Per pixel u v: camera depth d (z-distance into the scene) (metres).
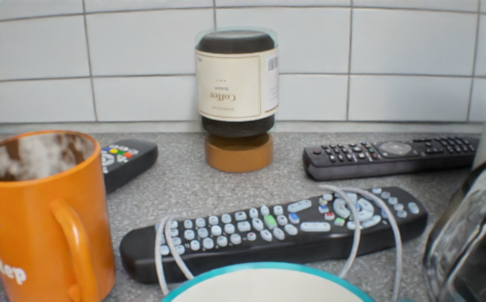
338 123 0.586
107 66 0.571
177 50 0.559
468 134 0.557
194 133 0.580
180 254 0.315
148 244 0.326
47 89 0.586
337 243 0.333
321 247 0.333
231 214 0.360
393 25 0.531
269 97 0.459
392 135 0.559
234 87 0.442
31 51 0.568
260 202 0.425
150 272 0.313
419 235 0.359
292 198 0.430
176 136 0.573
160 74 0.571
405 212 0.350
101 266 0.299
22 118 0.603
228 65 0.435
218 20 0.543
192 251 0.318
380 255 0.347
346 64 0.552
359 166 0.450
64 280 0.280
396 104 0.566
